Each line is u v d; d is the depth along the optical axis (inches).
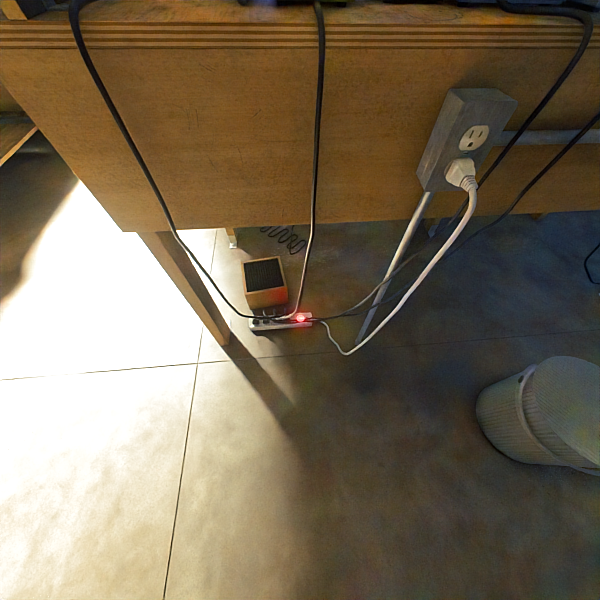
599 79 12.61
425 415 33.64
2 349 37.33
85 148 13.03
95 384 34.91
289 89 11.76
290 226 53.09
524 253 50.25
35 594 24.26
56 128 12.18
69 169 62.62
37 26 9.41
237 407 33.69
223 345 38.40
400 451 31.33
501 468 30.59
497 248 50.85
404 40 10.70
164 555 25.89
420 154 15.00
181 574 25.19
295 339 39.18
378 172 15.72
